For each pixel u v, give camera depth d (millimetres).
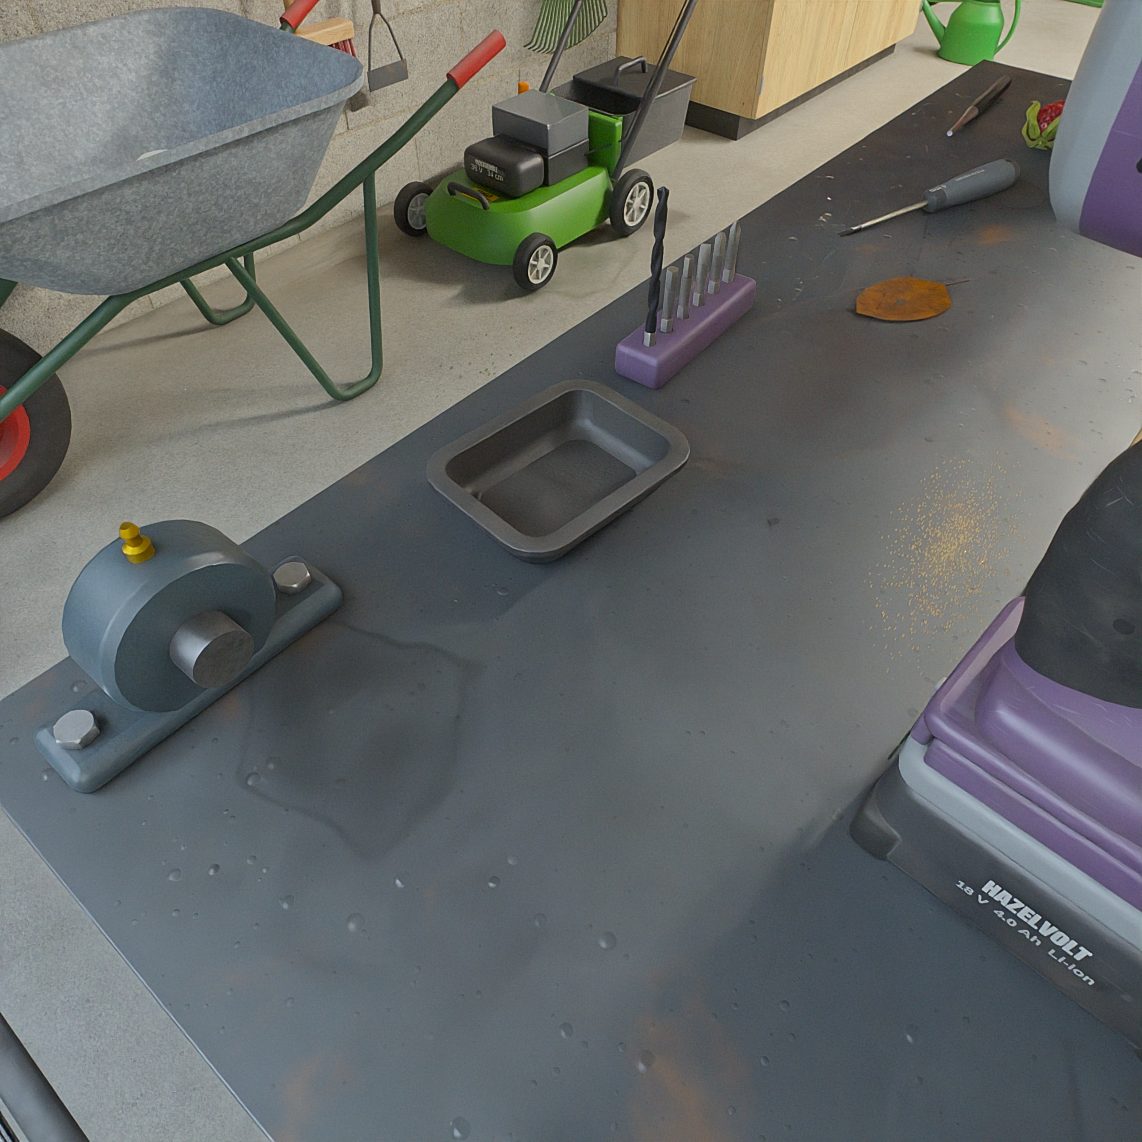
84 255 1264
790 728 322
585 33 2760
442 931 270
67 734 294
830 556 382
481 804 300
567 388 422
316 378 1770
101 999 1044
